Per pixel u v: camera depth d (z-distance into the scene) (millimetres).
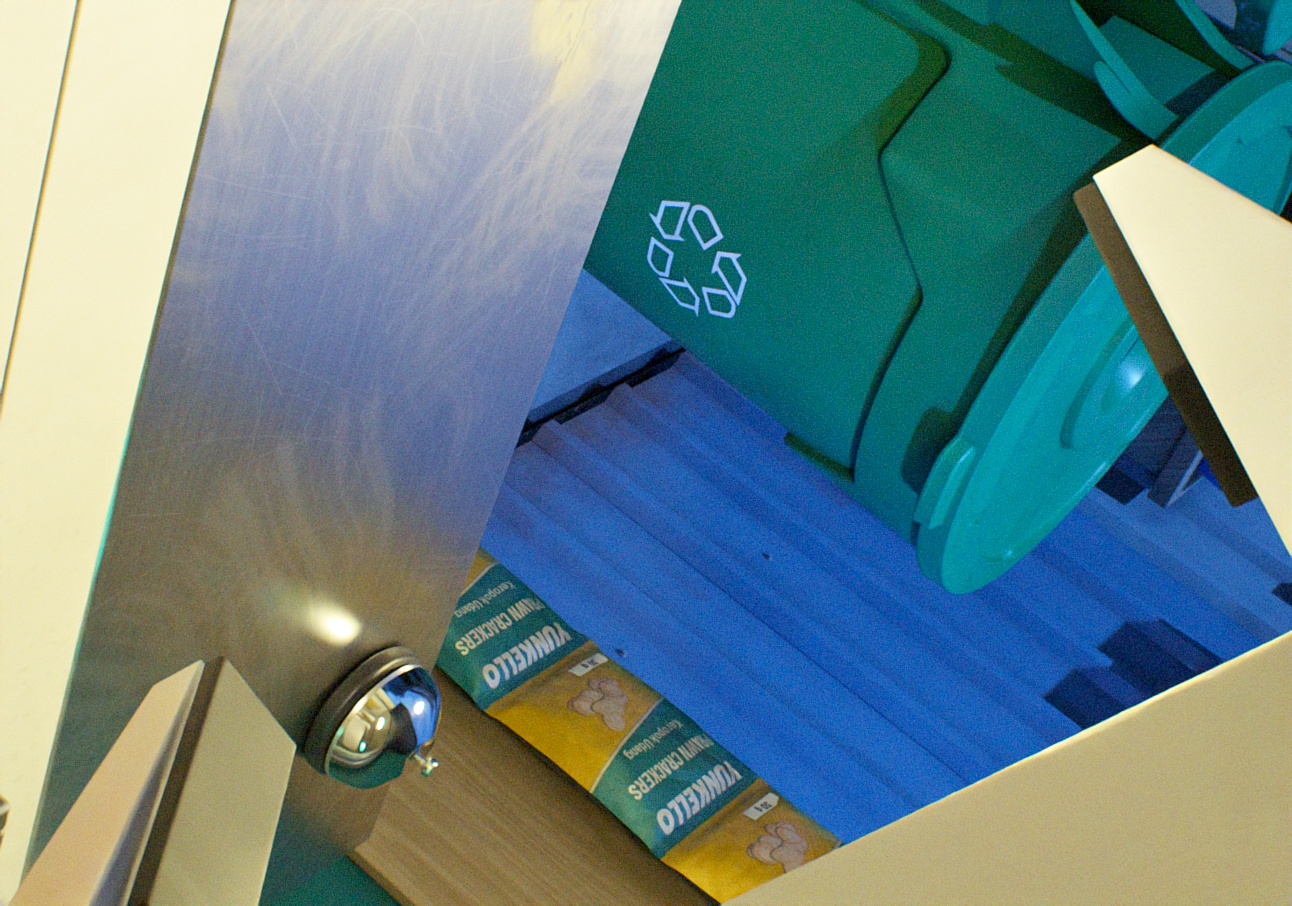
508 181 1045
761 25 2412
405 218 991
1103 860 71
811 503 3641
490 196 1040
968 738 3310
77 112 772
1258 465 114
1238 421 119
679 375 3805
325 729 1232
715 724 3160
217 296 910
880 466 2420
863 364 2380
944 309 2289
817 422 2492
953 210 2286
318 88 878
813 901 77
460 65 950
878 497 2474
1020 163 2276
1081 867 71
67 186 792
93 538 946
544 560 3318
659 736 1563
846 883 77
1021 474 2466
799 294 2402
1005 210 2267
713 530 3502
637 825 1517
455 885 1471
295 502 1070
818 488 3679
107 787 168
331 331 999
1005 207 2268
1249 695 74
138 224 838
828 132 2364
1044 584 3673
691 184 2448
